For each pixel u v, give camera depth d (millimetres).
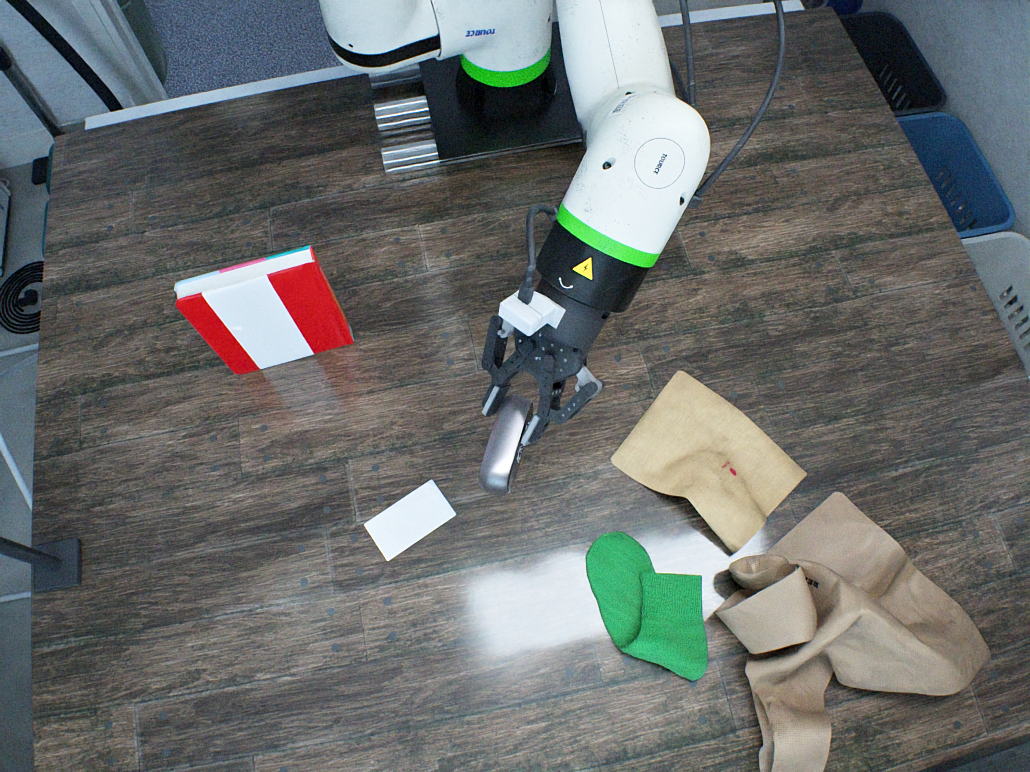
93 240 1111
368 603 899
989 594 888
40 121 2153
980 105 1847
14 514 1822
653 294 1059
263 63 2409
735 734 834
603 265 678
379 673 867
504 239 1098
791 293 1058
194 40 2462
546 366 753
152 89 2175
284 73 2388
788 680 850
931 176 2051
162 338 1043
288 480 960
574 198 678
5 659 1682
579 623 886
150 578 911
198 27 2487
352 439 981
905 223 1104
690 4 1992
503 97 1100
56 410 1002
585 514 938
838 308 1048
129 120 1205
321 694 857
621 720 843
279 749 833
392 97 1210
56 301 1070
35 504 949
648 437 964
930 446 965
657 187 643
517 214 1115
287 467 967
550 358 749
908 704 840
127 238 1111
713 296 1057
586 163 671
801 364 1014
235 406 1001
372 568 915
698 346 1027
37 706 850
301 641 881
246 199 1135
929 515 929
